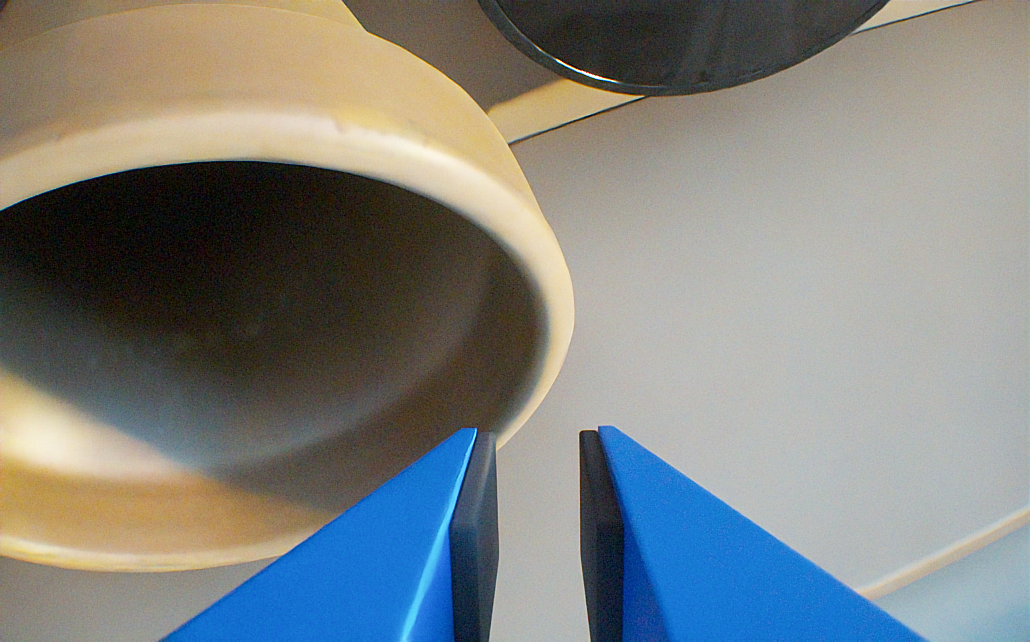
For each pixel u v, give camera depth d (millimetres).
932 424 183
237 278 185
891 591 188
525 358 143
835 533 177
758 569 50
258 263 186
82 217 177
